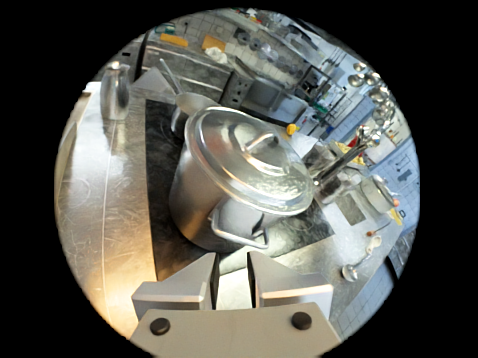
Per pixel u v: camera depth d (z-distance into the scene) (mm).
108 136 434
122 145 441
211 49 1714
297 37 2412
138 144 471
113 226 316
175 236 368
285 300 58
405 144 2683
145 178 418
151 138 508
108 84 389
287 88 2330
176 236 369
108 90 399
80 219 289
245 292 366
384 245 882
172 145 534
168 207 401
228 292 349
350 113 3633
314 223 651
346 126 3745
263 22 1818
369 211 1099
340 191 715
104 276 259
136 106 567
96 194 333
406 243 2278
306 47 2611
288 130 1105
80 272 238
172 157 504
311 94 2711
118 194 359
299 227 592
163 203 401
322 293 58
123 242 309
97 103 484
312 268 505
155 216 373
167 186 435
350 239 719
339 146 1504
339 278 535
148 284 65
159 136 530
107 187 355
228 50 2184
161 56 1476
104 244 289
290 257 491
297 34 2551
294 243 532
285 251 494
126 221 335
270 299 58
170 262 331
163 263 323
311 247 561
